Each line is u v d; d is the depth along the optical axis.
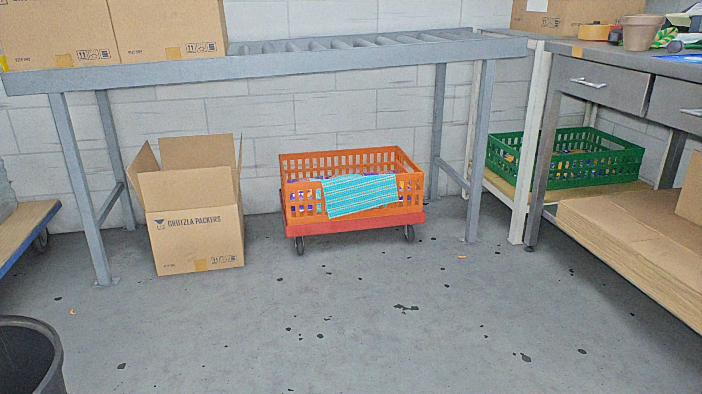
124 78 1.528
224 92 2.100
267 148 2.242
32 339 0.865
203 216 1.803
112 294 1.757
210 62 1.560
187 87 2.061
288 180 2.130
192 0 1.523
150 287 1.795
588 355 1.434
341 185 1.882
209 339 1.523
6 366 0.895
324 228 1.940
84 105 2.008
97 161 2.111
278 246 2.068
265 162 2.267
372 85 2.221
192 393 1.320
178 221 1.791
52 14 1.461
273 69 1.609
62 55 1.510
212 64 1.564
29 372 0.899
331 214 1.922
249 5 1.980
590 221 1.605
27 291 1.782
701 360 1.409
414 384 1.339
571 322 1.575
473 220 2.022
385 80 2.223
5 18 1.442
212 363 1.425
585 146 2.464
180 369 1.404
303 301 1.702
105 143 2.087
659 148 2.110
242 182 2.285
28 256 2.019
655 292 1.358
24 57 1.494
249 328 1.570
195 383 1.354
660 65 1.228
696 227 1.531
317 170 2.238
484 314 1.620
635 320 1.580
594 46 1.509
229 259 1.898
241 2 1.969
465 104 2.353
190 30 1.556
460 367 1.396
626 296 1.702
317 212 1.941
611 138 2.268
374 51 1.652
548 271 1.858
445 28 2.163
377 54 1.659
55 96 1.509
